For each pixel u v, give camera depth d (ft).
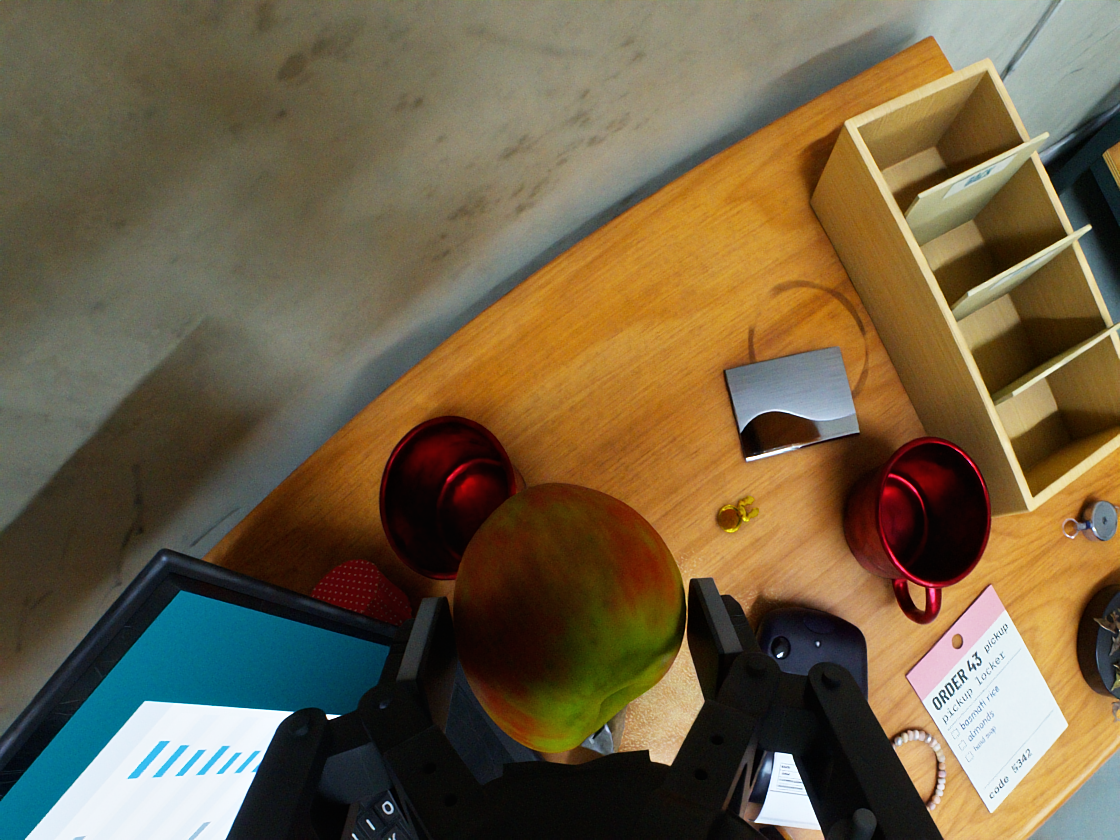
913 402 1.355
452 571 1.039
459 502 1.264
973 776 1.455
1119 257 3.916
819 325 1.328
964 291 1.331
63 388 0.680
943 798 1.459
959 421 1.215
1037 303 1.270
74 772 0.627
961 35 1.484
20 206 0.481
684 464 1.323
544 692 0.463
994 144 1.136
